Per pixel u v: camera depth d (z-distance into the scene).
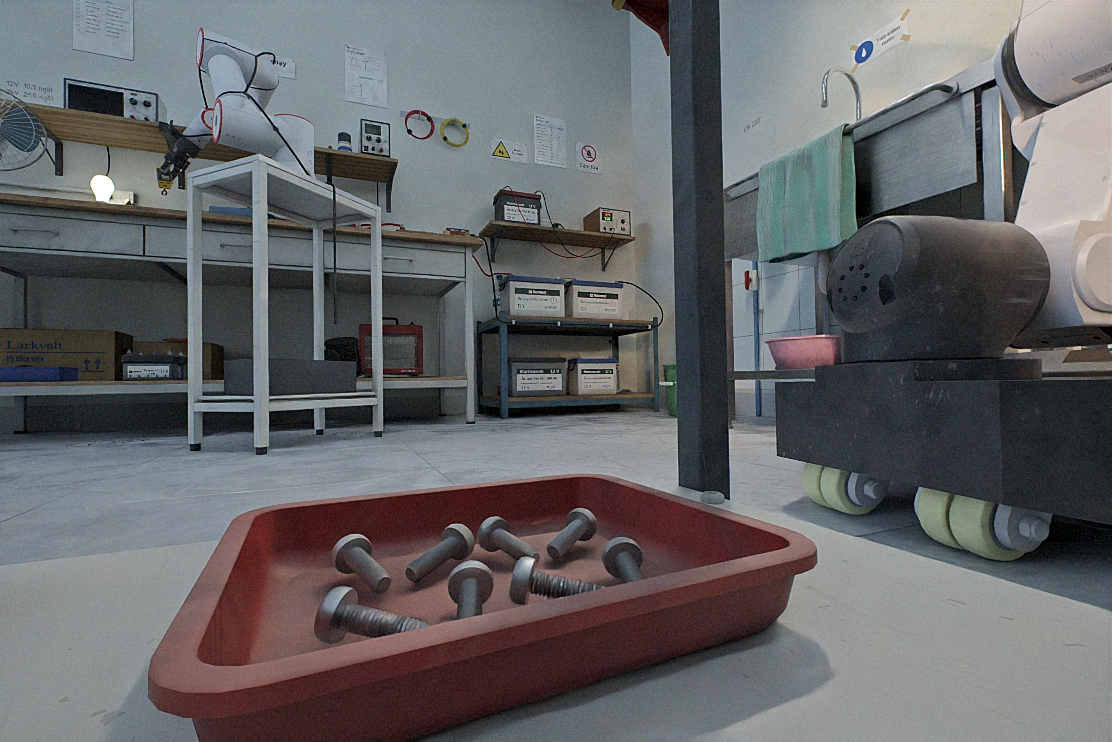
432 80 2.788
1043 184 0.671
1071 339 0.623
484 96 2.904
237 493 0.834
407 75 2.735
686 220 0.297
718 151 0.297
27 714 0.099
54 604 0.149
